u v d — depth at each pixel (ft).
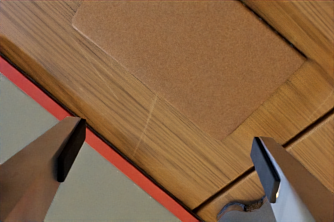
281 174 0.382
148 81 0.922
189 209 1.093
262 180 0.422
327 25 0.813
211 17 0.835
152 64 0.902
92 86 0.989
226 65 0.871
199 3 0.828
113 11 0.868
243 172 1.013
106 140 1.052
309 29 0.824
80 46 0.948
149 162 1.054
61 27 0.937
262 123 0.938
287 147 0.958
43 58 0.983
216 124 0.935
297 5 0.808
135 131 1.021
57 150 0.374
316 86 0.873
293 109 0.907
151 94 0.965
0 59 0.992
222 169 1.017
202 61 0.877
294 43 0.842
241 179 1.027
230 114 0.918
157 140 1.019
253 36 0.835
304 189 0.346
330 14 0.803
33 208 0.315
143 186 1.074
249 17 0.821
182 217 1.094
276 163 0.401
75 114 1.036
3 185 0.296
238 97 0.897
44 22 0.940
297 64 0.843
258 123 0.940
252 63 0.859
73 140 0.416
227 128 0.934
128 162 1.051
